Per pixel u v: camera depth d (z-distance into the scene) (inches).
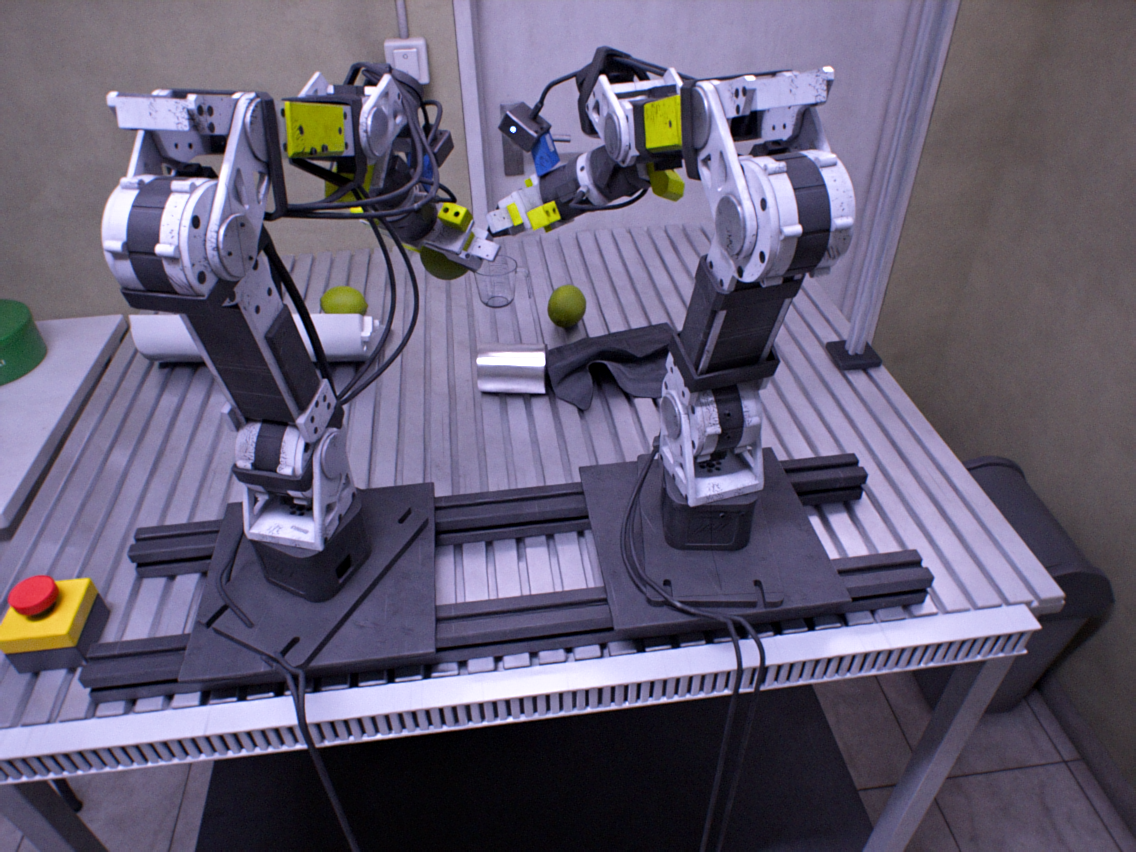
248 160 20.85
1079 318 59.47
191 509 36.69
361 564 30.60
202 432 41.04
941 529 34.35
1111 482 57.73
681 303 51.02
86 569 33.82
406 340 31.01
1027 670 61.82
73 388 56.67
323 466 26.92
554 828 51.21
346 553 29.51
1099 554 59.55
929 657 30.67
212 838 51.18
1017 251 65.80
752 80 19.78
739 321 24.75
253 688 29.04
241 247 20.84
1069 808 59.99
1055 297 61.82
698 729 56.40
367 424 41.21
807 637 30.31
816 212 20.28
